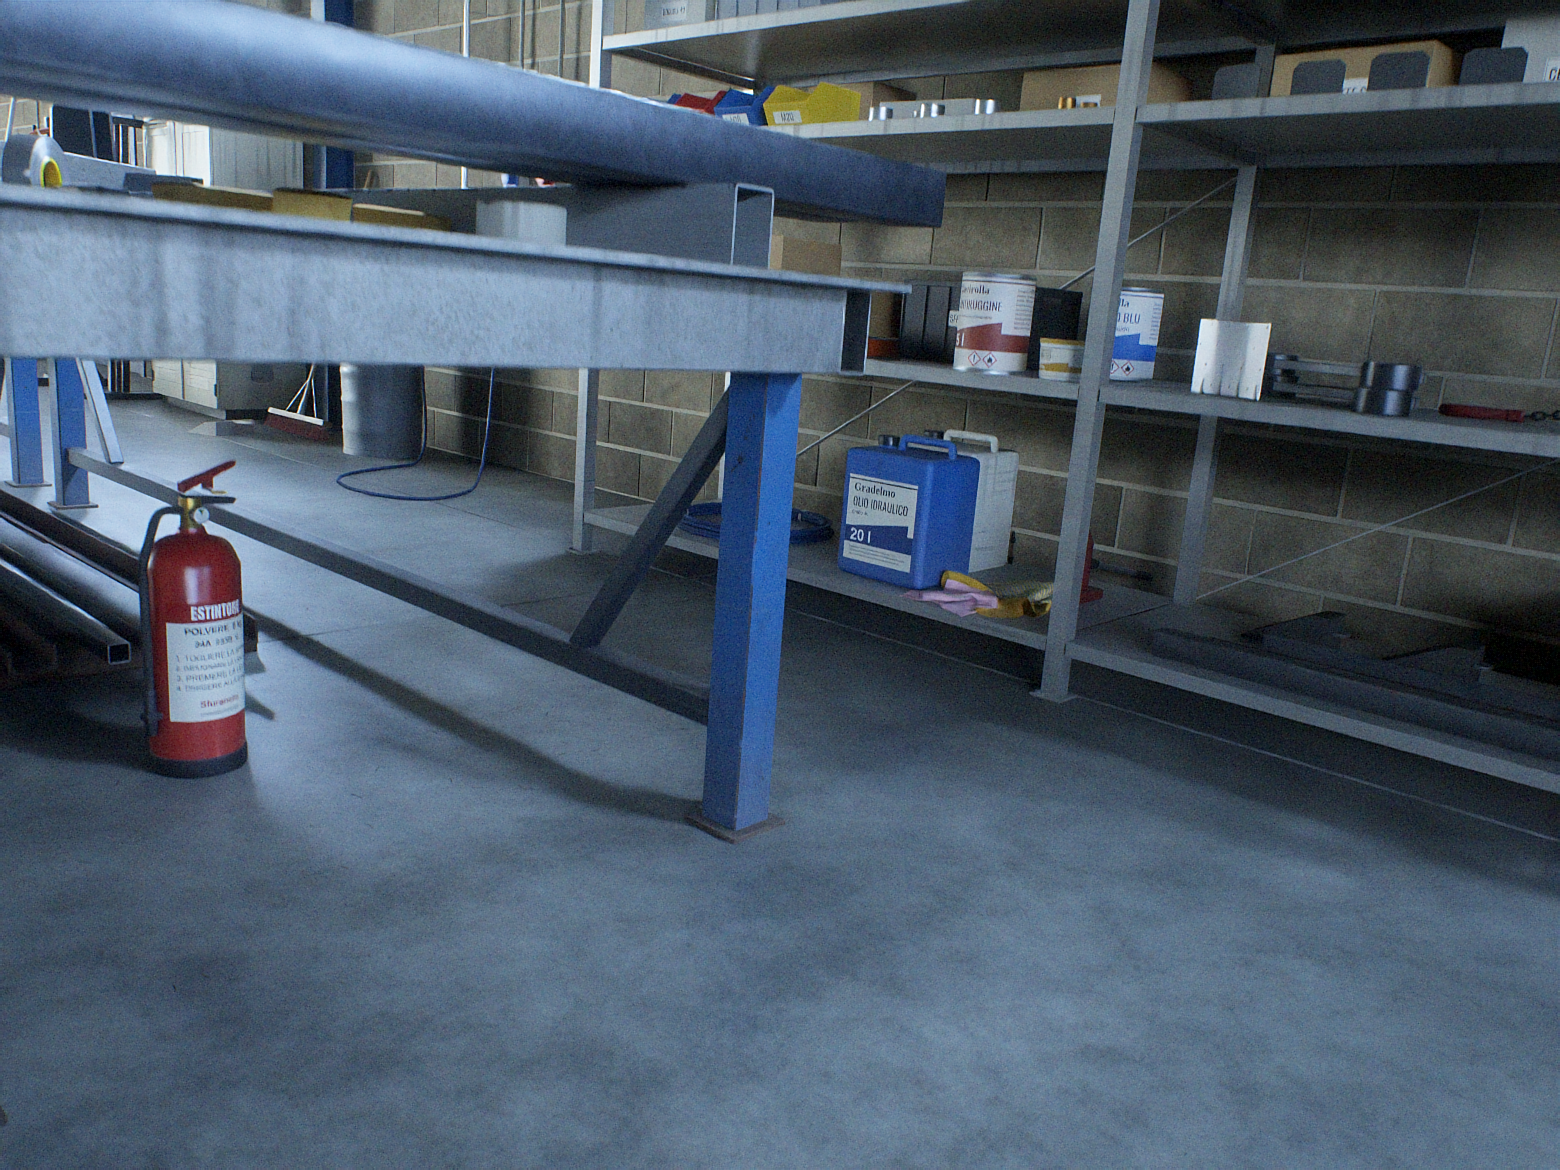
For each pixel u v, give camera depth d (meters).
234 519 3.117
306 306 1.118
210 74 1.229
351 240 1.137
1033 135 2.960
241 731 2.041
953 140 3.145
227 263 1.058
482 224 1.382
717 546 3.503
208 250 1.045
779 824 1.972
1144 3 2.444
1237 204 3.007
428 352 1.220
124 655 2.303
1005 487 3.427
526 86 1.506
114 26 1.157
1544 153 2.568
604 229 1.880
